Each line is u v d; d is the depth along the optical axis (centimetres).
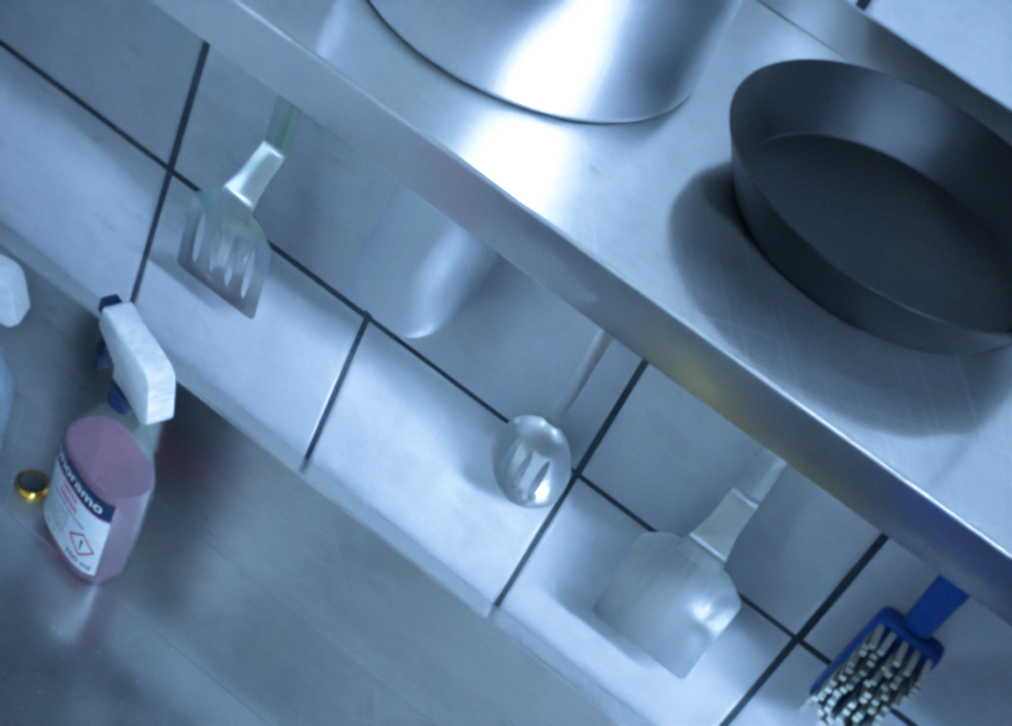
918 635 106.7
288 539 139.2
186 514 144.9
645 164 79.7
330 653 141.8
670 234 76.4
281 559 140.9
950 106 87.6
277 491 136.9
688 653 118.2
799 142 85.9
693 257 75.8
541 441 116.0
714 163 82.0
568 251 73.8
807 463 72.5
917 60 92.7
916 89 87.6
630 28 76.1
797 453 72.5
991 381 77.6
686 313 72.8
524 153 76.6
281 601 143.7
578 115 79.5
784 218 80.4
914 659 106.3
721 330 72.8
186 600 140.2
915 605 106.3
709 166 81.6
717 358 72.3
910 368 76.0
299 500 136.0
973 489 71.4
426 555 133.4
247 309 125.1
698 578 113.2
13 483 142.0
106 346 127.6
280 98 115.8
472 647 133.5
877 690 110.6
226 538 143.5
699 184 80.2
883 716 109.4
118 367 125.5
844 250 80.3
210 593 141.6
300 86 77.3
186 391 136.9
